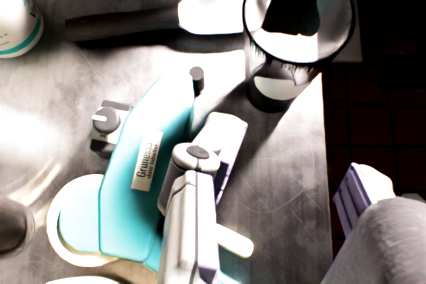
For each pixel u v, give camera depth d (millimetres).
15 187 406
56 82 436
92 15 430
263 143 420
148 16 428
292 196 405
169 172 91
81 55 445
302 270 387
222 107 430
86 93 433
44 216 399
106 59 443
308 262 389
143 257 350
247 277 385
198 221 69
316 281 384
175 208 76
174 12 427
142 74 439
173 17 428
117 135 379
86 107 429
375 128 1367
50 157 415
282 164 414
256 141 420
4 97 431
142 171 368
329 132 1362
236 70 441
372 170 121
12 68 440
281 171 412
